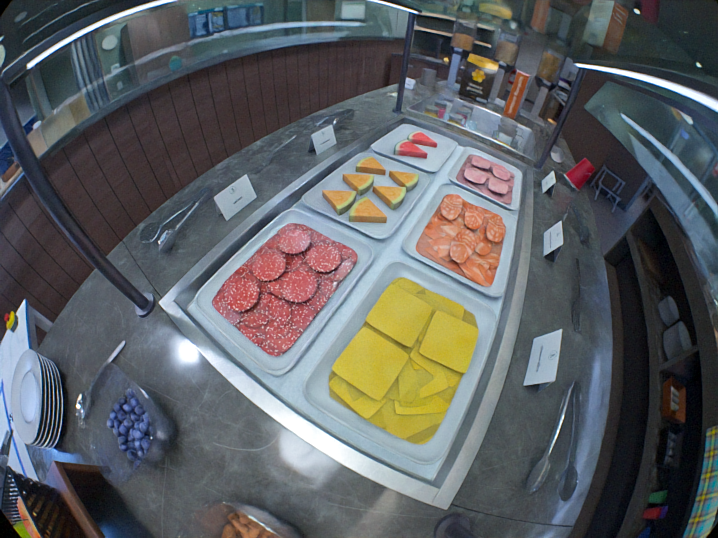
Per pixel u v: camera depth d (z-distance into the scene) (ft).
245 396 0.924
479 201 1.964
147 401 0.731
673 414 1.512
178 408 0.825
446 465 0.838
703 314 1.407
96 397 0.707
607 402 0.883
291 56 5.294
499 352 1.111
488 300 1.437
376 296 1.380
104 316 1.005
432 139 2.687
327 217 1.766
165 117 3.488
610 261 5.788
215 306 1.251
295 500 0.672
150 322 1.053
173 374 0.917
